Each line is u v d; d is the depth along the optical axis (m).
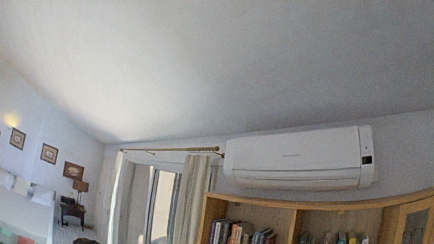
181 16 0.537
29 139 2.017
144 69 0.867
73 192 2.843
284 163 0.717
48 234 1.074
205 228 0.857
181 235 0.991
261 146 0.825
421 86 0.298
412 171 0.367
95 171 3.450
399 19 0.199
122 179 2.321
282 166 0.721
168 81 0.912
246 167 0.844
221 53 0.657
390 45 0.303
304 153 0.669
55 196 2.356
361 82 0.509
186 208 1.039
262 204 0.678
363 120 0.663
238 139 0.942
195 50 0.676
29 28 0.571
